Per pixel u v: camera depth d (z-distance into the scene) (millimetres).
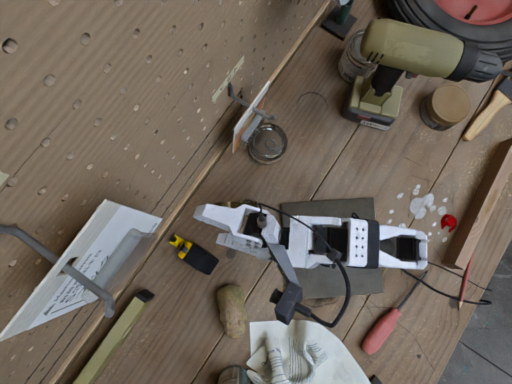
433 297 668
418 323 658
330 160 701
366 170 703
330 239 368
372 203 675
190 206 670
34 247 182
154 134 279
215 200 675
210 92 333
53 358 391
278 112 712
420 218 692
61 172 196
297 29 492
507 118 739
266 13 340
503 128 735
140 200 338
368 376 637
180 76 257
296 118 712
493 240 693
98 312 444
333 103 722
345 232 379
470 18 718
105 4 152
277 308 345
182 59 244
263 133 668
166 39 211
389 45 483
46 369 393
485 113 720
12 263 210
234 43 313
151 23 189
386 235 417
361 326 651
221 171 685
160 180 356
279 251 388
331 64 737
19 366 316
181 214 667
